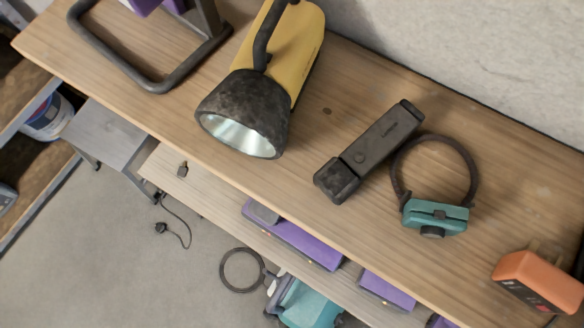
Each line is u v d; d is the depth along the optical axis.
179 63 0.541
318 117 0.505
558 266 0.390
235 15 0.565
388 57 0.533
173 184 1.010
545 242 0.441
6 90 1.657
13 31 1.761
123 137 1.729
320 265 0.894
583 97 0.409
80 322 1.852
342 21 0.524
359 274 0.909
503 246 0.441
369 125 0.498
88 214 2.029
